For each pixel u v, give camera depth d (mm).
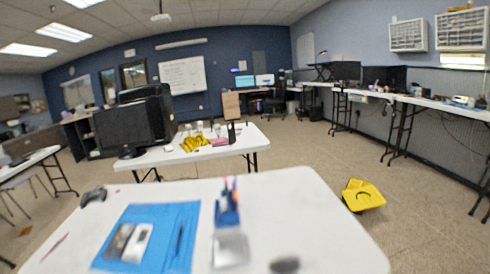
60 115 3460
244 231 460
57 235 341
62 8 1154
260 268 338
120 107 950
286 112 4893
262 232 451
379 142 2245
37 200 1202
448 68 991
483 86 681
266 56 4573
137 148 1237
